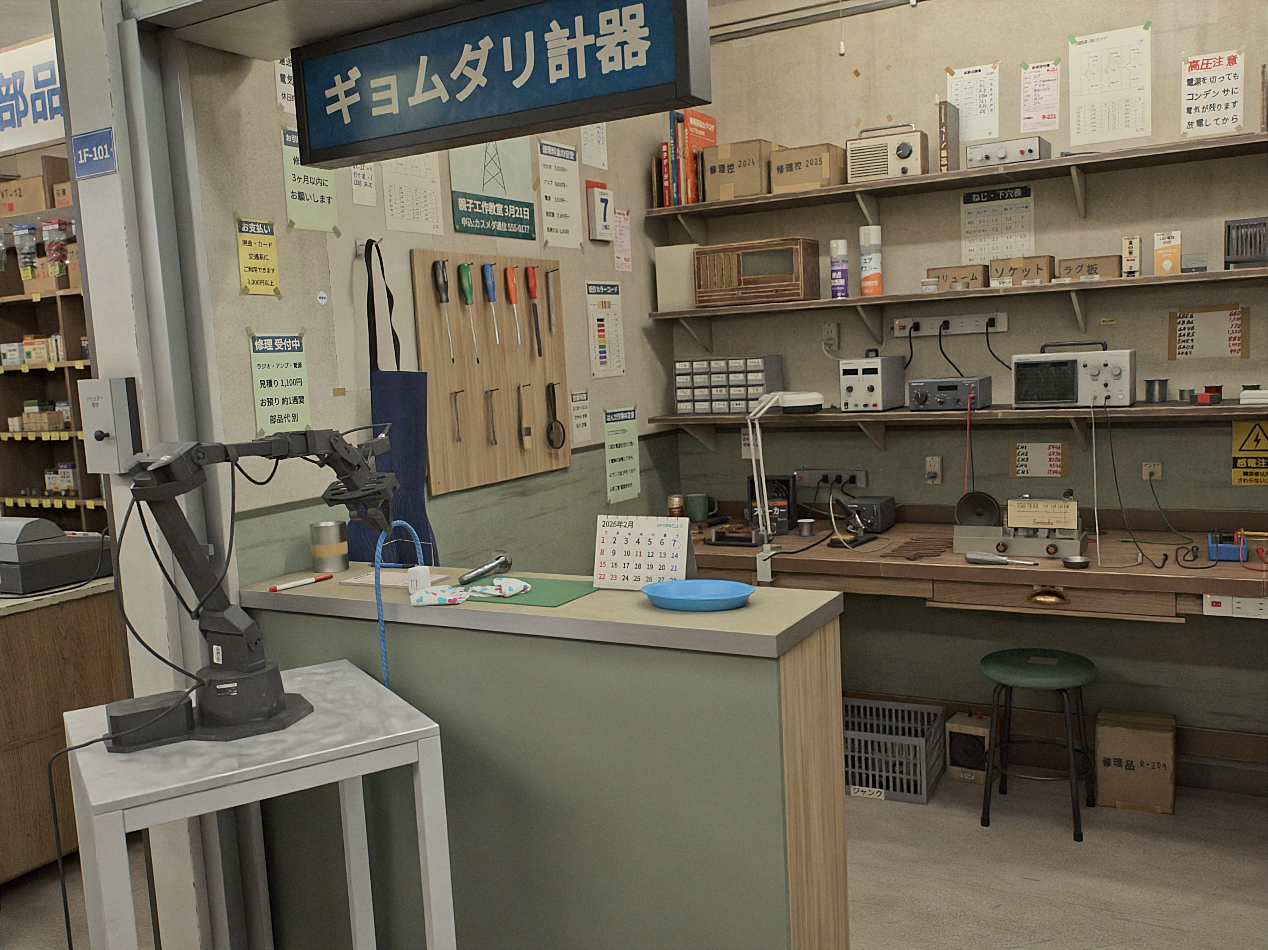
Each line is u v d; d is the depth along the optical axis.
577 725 1.860
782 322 3.671
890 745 3.235
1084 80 3.135
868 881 2.781
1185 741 3.173
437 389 2.751
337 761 1.599
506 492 3.032
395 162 2.629
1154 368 3.143
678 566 1.966
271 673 1.730
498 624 1.895
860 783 3.386
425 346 2.710
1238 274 2.787
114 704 1.683
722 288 3.521
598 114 1.841
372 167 2.562
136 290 1.999
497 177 2.976
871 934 2.533
